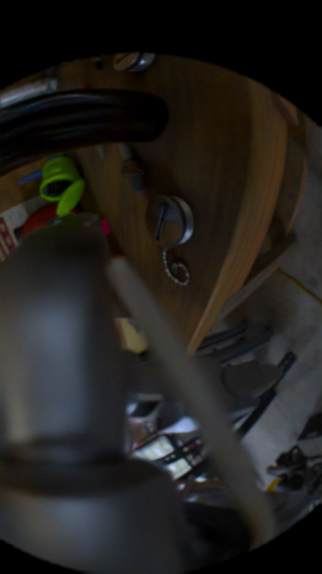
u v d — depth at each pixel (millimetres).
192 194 93
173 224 107
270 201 114
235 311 1105
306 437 427
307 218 349
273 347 872
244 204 67
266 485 1149
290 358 693
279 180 92
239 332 1029
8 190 287
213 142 51
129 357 55
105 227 257
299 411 690
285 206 329
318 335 508
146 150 94
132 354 57
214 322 306
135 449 3024
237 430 880
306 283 511
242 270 199
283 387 848
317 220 303
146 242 185
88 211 313
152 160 98
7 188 280
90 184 228
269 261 321
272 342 870
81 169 223
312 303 509
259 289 828
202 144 57
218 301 151
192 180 85
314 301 493
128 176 113
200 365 55
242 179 56
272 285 728
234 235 86
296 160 153
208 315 162
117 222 223
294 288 594
